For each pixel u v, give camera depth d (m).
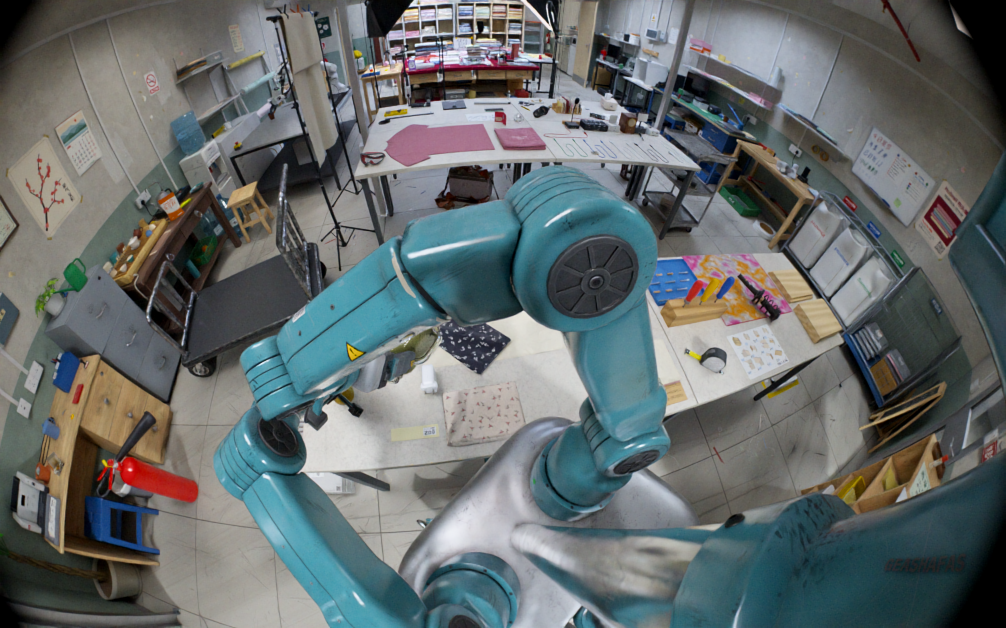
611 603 0.080
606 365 0.242
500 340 0.958
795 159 2.254
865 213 1.552
